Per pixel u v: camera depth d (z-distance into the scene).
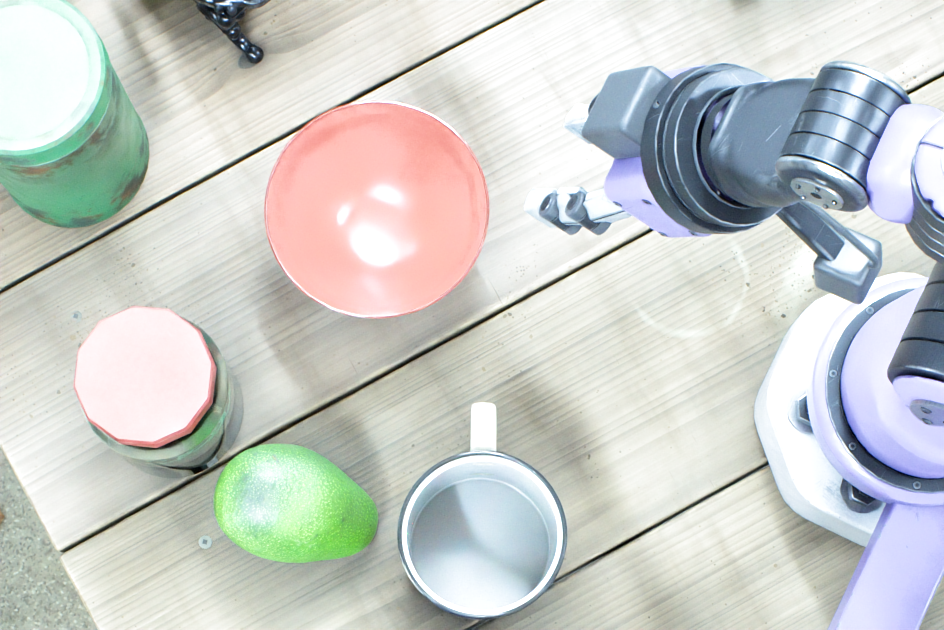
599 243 1.074
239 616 1.064
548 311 1.073
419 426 1.069
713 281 1.074
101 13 1.081
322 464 1.009
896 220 0.694
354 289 1.039
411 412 1.070
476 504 1.064
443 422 1.070
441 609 1.064
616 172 0.792
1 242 1.074
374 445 1.069
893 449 0.928
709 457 1.069
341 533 1.019
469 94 1.078
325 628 1.064
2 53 0.933
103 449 1.068
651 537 1.066
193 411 0.957
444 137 1.020
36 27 0.934
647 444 1.069
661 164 0.755
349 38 1.080
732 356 1.071
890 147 0.678
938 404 0.842
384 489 1.068
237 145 1.077
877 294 0.971
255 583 1.065
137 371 0.958
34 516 1.871
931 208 0.668
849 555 1.065
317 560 1.033
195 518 1.067
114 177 1.026
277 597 1.065
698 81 0.749
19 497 1.872
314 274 1.031
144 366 0.958
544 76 1.079
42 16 0.934
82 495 1.067
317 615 1.064
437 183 1.043
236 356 1.071
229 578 1.065
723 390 1.070
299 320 1.072
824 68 0.694
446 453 1.069
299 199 1.035
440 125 1.015
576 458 1.069
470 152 1.012
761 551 1.065
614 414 1.070
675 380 1.071
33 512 1.871
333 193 1.051
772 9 1.081
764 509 1.067
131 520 1.067
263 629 1.064
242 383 1.070
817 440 0.988
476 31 1.082
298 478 0.993
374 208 1.061
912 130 0.674
